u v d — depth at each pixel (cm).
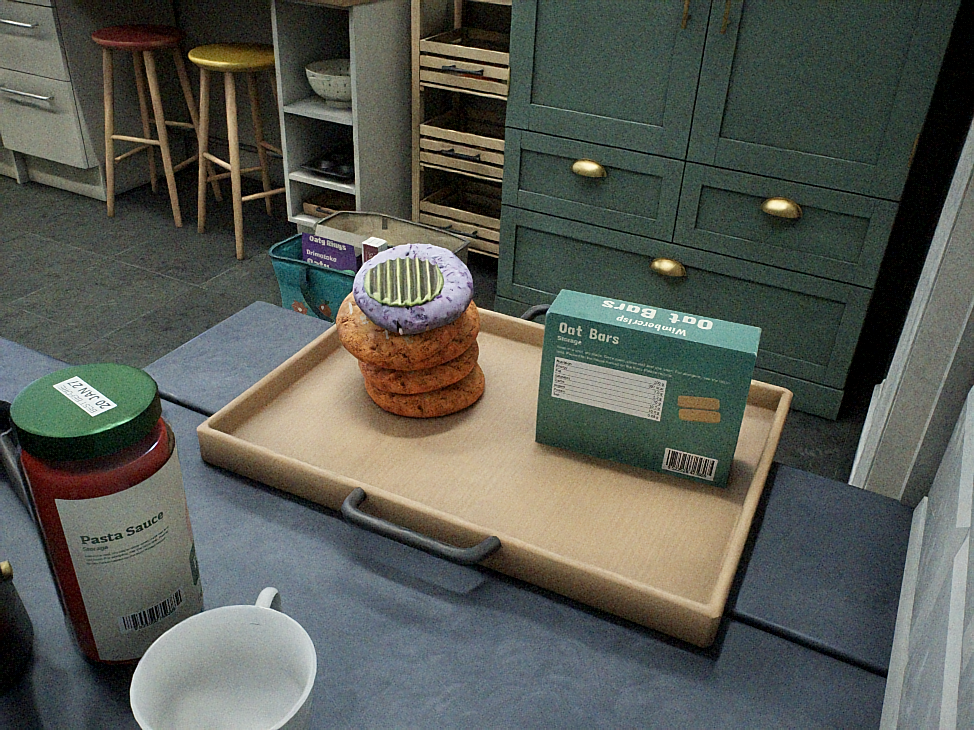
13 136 340.7
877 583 56.5
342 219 275.4
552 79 227.9
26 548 56.0
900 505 63.3
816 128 203.4
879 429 158.3
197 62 277.6
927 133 244.8
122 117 338.5
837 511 62.5
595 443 64.8
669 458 63.2
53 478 41.3
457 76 267.9
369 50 260.0
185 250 308.3
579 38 219.7
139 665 41.4
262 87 346.5
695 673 49.9
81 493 41.7
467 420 68.7
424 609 53.1
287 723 39.5
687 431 61.5
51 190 351.0
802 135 205.5
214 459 63.4
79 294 277.3
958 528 44.5
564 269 252.3
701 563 56.3
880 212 204.4
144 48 296.2
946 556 45.5
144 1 332.7
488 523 58.7
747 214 220.1
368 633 51.4
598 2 213.5
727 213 222.4
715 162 217.1
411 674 49.0
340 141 307.1
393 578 55.2
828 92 198.7
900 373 151.3
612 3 212.1
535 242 252.7
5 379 72.4
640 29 211.8
